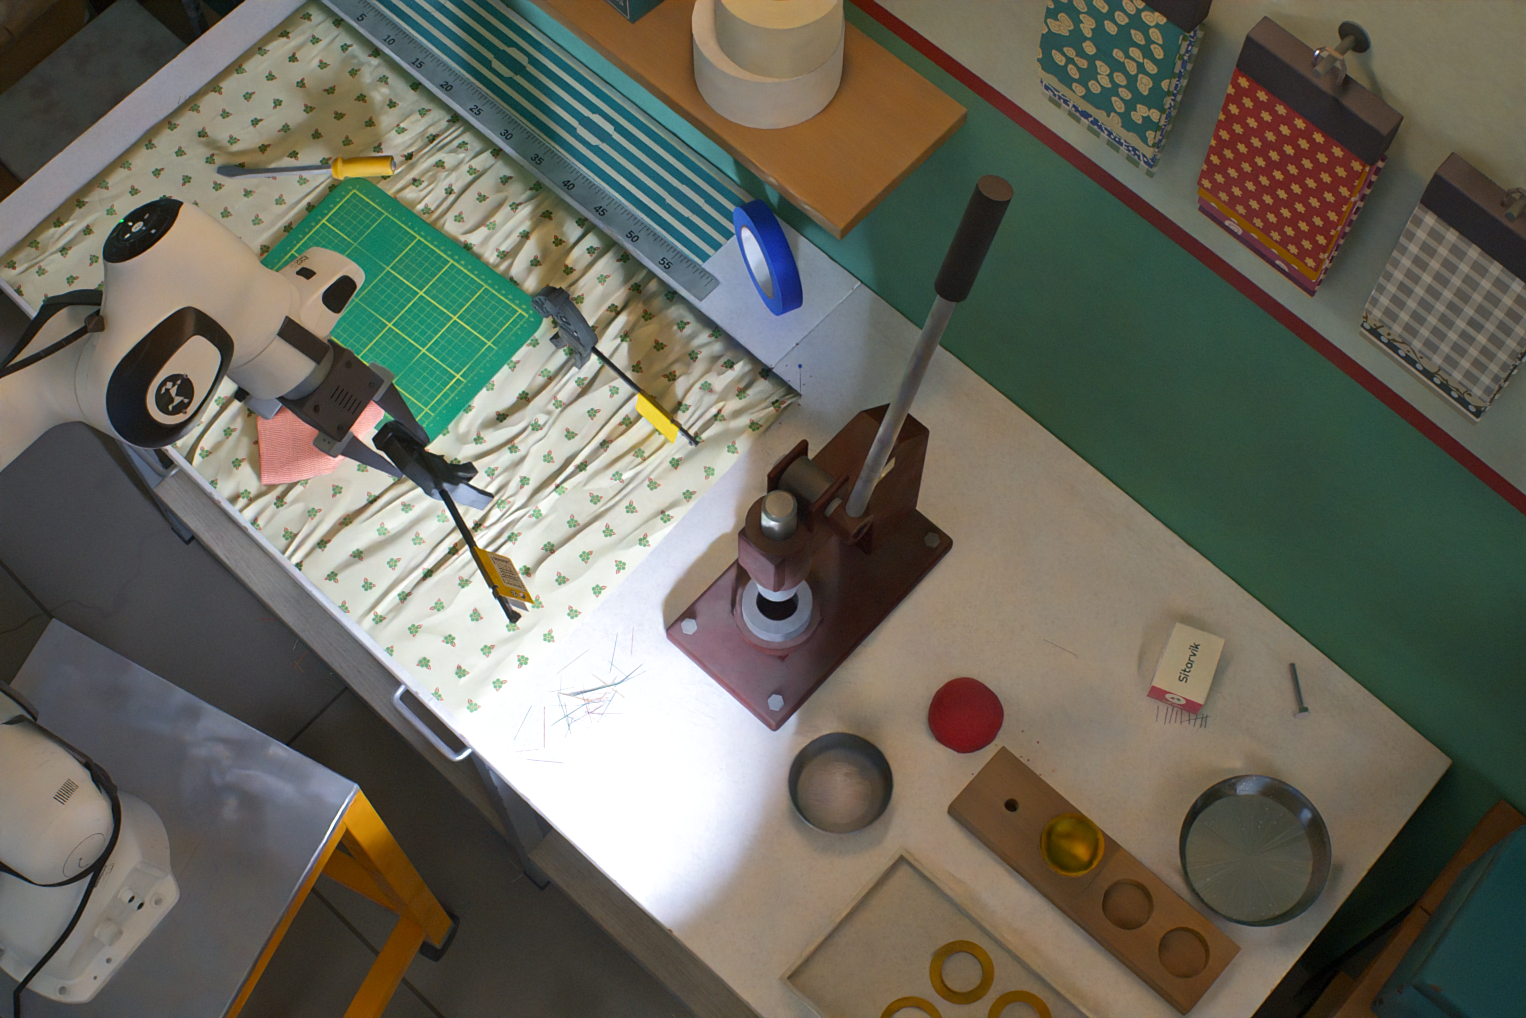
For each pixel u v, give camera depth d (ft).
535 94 7.414
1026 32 5.267
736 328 7.032
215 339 4.781
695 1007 8.185
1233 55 4.702
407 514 6.735
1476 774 6.382
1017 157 5.760
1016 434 6.879
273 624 9.532
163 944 6.407
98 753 6.666
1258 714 6.483
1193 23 4.508
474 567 6.661
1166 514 6.702
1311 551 6.155
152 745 6.681
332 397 5.177
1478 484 5.224
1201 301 5.598
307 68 7.468
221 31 7.542
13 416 4.867
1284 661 6.557
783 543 5.778
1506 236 4.224
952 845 6.302
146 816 6.478
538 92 7.418
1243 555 6.506
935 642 6.574
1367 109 4.314
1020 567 6.683
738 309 7.063
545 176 7.277
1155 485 6.610
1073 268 5.987
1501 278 4.341
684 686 6.505
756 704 6.408
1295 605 6.487
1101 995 6.113
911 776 6.392
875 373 6.967
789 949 6.165
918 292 6.860
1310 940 6.183
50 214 7.205
